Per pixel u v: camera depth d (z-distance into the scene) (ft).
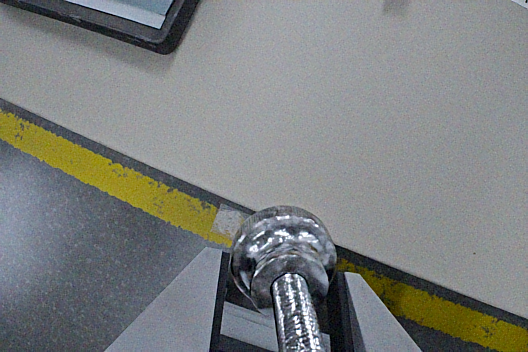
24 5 0.967
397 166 0.973
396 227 0.964
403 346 0.239
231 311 3.083
